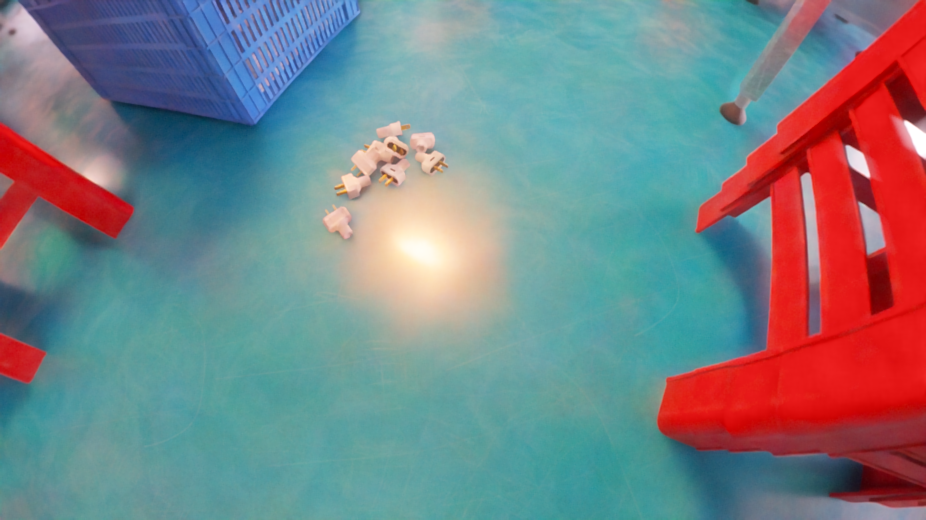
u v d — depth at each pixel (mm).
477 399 379
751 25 811
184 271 454
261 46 528
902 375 117
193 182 533
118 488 309
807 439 175
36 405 345
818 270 441
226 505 315
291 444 353
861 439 143
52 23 447
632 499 321
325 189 516
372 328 418
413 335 414
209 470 332
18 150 307
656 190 511
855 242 192
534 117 583
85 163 575
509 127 571
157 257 465
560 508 321
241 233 483
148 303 430
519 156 541
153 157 568
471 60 662
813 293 424
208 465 335
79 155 590
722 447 302
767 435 210
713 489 317
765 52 472
